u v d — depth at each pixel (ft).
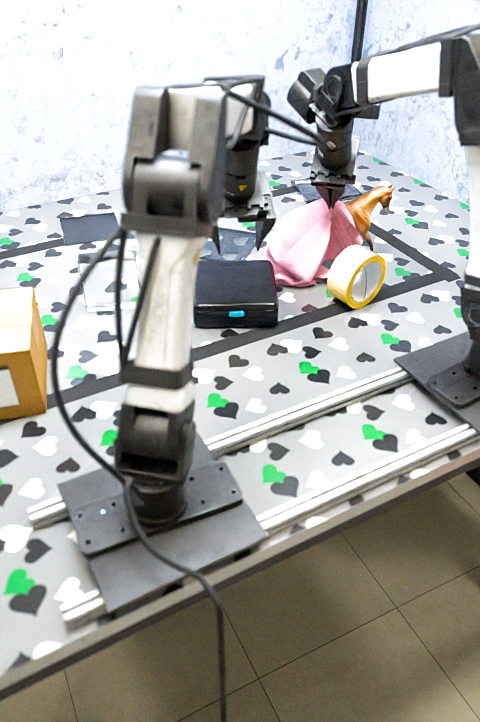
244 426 2.892
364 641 5.064
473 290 2.898
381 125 5.517
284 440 2.917
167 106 2.070
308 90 3.318
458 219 4.732
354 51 5.470
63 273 4.083
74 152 4.802
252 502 2.633
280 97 5.393
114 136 4.882
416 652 5.001
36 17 4.198
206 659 4.942
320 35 5.257
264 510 2.602
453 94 2.564
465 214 4.799
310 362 3.374
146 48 4.639
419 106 5.063
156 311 2.112
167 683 4.800
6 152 4.569
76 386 3.207
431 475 2.812
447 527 5.931
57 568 2.386
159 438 2.207
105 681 4.811
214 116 1.966
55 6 4.216
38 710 4.653
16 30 4.184
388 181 5.288
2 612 2.249
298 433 2.953
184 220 2.004
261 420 2.924
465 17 4.451
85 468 2.776
